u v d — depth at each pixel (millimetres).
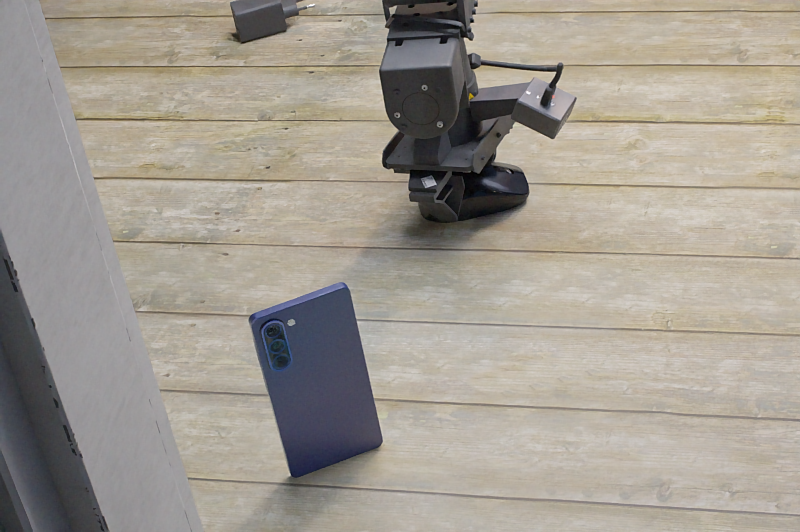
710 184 1711
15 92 893
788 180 1698
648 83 1854
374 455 1500
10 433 940
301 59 1988
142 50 2055
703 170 1729
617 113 1821
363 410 1479
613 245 1663
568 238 1680
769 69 1841
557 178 1753
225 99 1949
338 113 1896
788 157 1725
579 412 1503
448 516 1436
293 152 1854
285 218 1770
